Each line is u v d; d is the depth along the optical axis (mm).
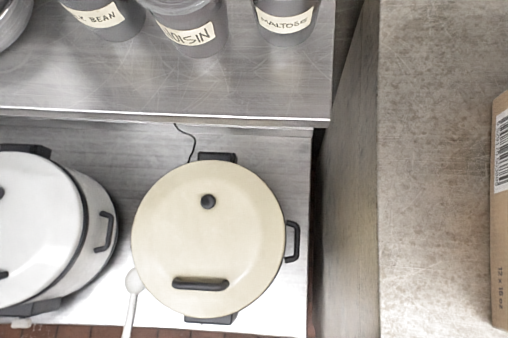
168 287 1213
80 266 1383
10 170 1319
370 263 595
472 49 600
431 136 579
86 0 539
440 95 590
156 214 1253
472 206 556
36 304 1396
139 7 620
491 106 581
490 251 539
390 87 598
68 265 1307
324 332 1286
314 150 1952
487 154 568
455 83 592
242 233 1219
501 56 595
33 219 1278
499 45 598
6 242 1267
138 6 615
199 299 1199
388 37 614
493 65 593
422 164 572
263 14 543
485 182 561
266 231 1223
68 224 1289
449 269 542
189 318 1330
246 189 1253
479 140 573
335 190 1090
